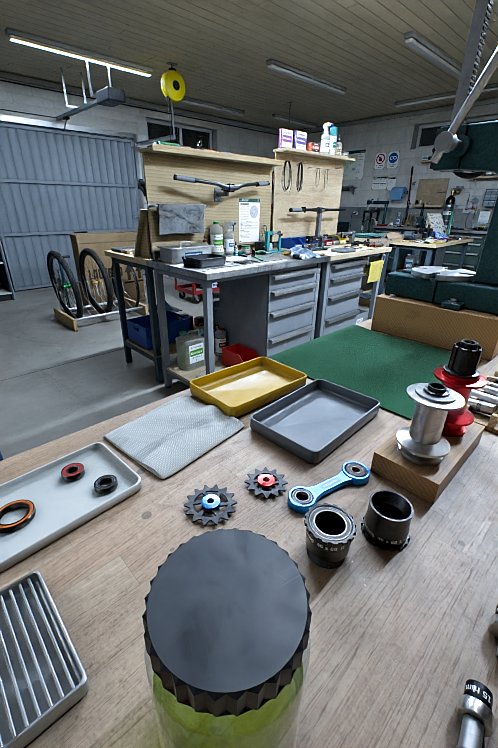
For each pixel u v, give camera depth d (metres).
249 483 0.455
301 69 4.274
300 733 0.244
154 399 2.447
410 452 0.462
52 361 3.006
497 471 0.489
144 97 5.503
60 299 4.009
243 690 0.157
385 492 0.399
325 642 0.295
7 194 4.875
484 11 0.740
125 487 0.449
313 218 3.156
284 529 0.398
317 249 2.773
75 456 0.496
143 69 4.226
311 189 3.020
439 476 0.432
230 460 0.503
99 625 0.305
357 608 0.321
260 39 3.508
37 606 0.316
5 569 0.348
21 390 2.540
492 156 0.782
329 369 0.777
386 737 0.243
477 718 0.240
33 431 2.090
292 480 0.468
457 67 4.047
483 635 0.302
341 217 7.562
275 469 0.479
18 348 3.260
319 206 3.161
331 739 0.242
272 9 2.964
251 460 0.504
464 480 0.472
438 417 0.430
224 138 6.912
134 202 6.090
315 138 7.481
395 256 4.145
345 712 0.255
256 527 0.400
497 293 0.819
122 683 0.269
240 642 0.174
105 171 5.625
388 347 0.901
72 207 5.468
